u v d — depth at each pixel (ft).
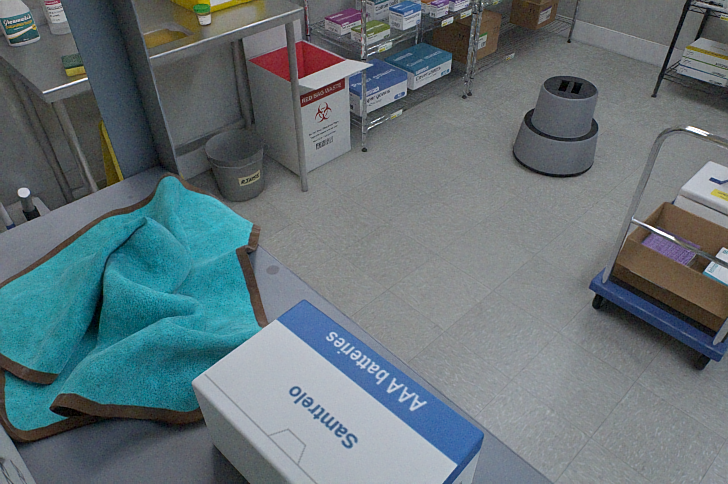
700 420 6.079
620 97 11.558
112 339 1.148
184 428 1.041
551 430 6.006
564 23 13.770
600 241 8.255
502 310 7.274
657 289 6.579
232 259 1.290
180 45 6.397
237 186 8.806
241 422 0.831
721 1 10.283
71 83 5.720
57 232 1.462
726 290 5.940
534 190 9.202
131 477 0.972
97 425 1.047
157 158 1.694
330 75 8.454
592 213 8.743
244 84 9.164
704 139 5.154
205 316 1.156
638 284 6.739
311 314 0.987
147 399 1.063
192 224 1.466
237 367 0.904
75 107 7.690
